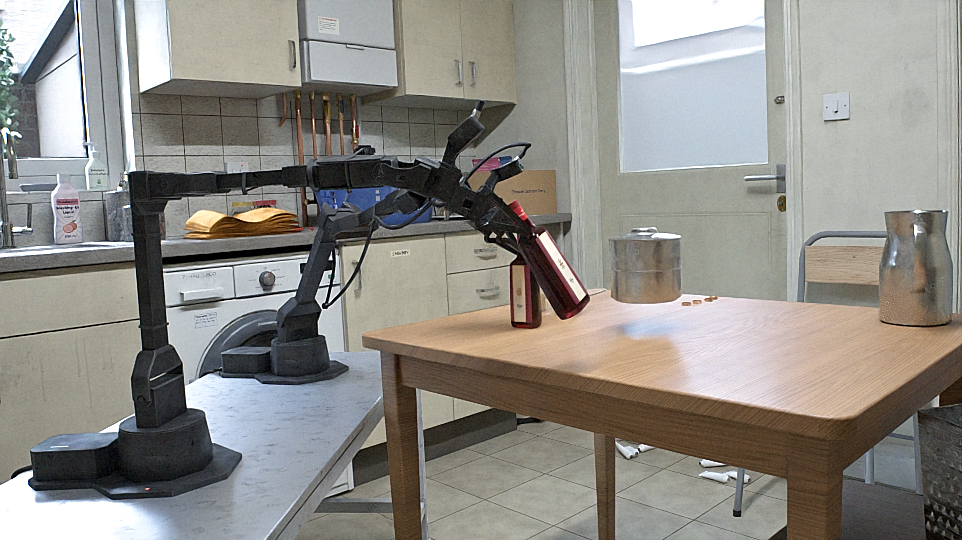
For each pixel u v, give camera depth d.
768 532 2.083
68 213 2.308
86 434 1.113
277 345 1.652
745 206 2.767
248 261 2.236
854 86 2.335
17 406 1.804
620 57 3.131
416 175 0.986
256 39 2.503
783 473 0.845
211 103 2.730
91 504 0.974
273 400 1.481
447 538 2.159
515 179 3.040
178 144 2.651
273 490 1.006
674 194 2.986
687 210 2.950
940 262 1.182
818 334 1.182
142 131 2.561
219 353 2.138
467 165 3.624
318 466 1.094
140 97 2.551
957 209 2.143
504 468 2.704
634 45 3.074
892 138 2.268
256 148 2.862
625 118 3.144
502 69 3.315
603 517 1.866
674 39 2.934
